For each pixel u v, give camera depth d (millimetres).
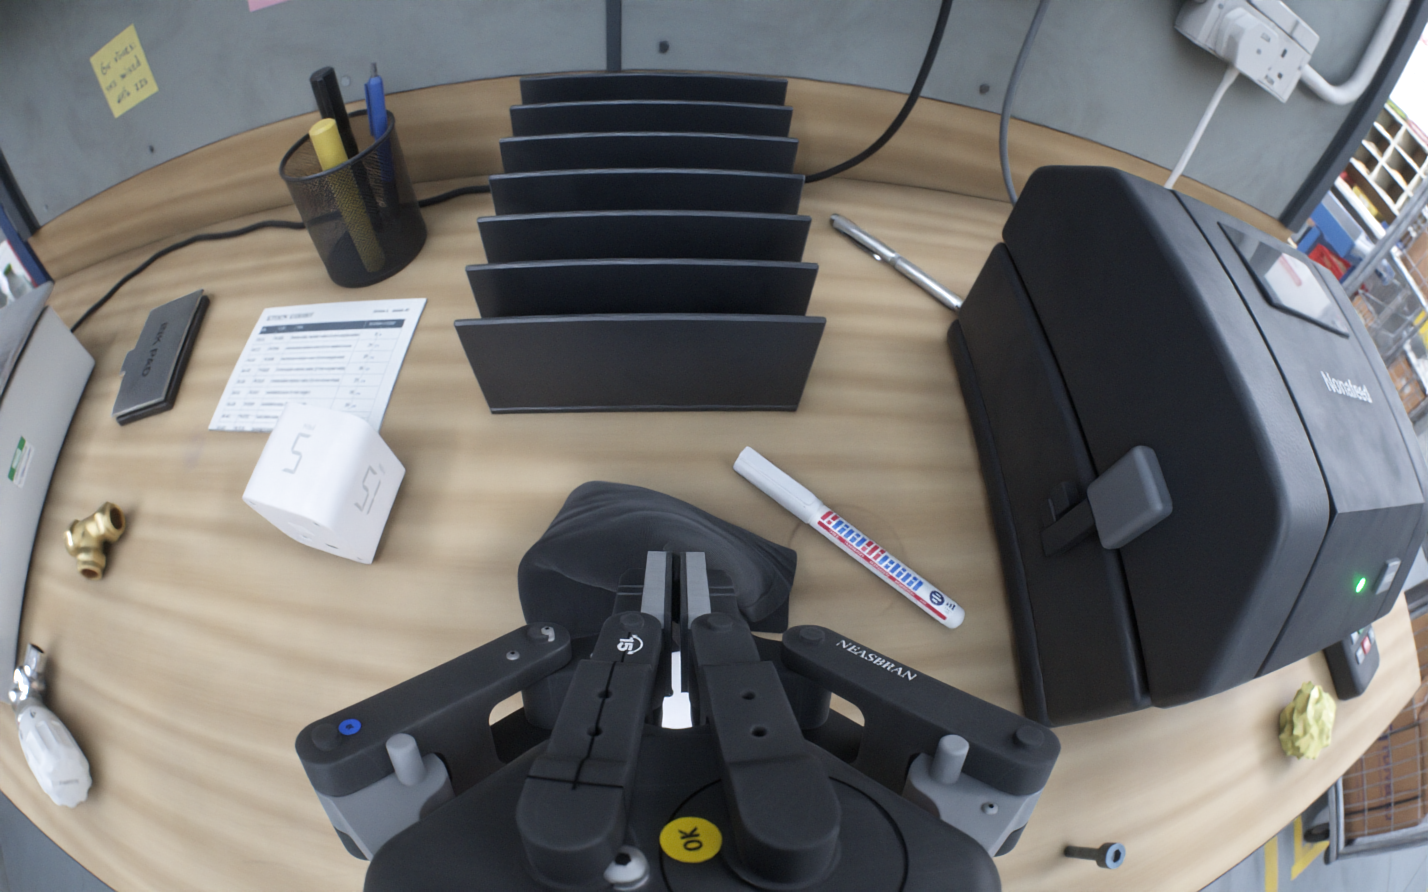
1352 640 246
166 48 197
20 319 166
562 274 254
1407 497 128
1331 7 195
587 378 277
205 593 217
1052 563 234
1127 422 189
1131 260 181
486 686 87
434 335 319
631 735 74
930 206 443
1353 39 210
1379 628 283
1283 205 422
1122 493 178
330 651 220
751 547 228
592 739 72
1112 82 342
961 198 458
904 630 263
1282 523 114
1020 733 78
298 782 184
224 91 259
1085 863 204
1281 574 119
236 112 280
